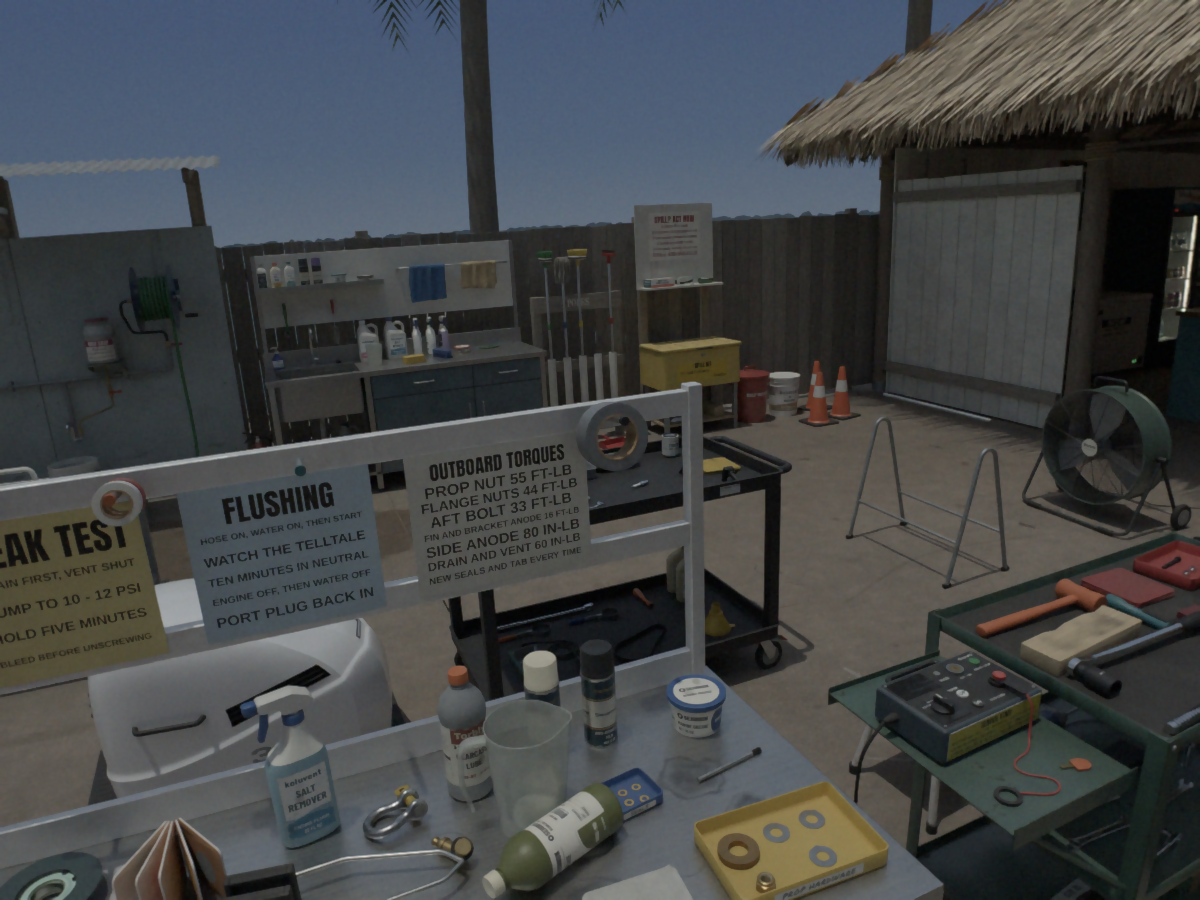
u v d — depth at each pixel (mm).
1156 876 1442
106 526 1169
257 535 1262
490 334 6257
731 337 7364
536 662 1414
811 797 1305
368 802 1362
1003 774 1340
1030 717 1414
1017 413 6473
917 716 1404
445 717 1309
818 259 7554
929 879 1133
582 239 6562
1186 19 4359
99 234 4969
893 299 7596
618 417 1364
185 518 1212
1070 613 1750
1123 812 1611
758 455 3155
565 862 1162
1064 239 5832
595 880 1172
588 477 3068
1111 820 1592
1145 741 1299
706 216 6726
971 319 6765
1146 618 1671
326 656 2458
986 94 5462
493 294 6198
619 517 2653
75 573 1165
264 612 1295
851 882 1139
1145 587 1812
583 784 1385
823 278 7632
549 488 1452
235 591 1268
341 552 1324
